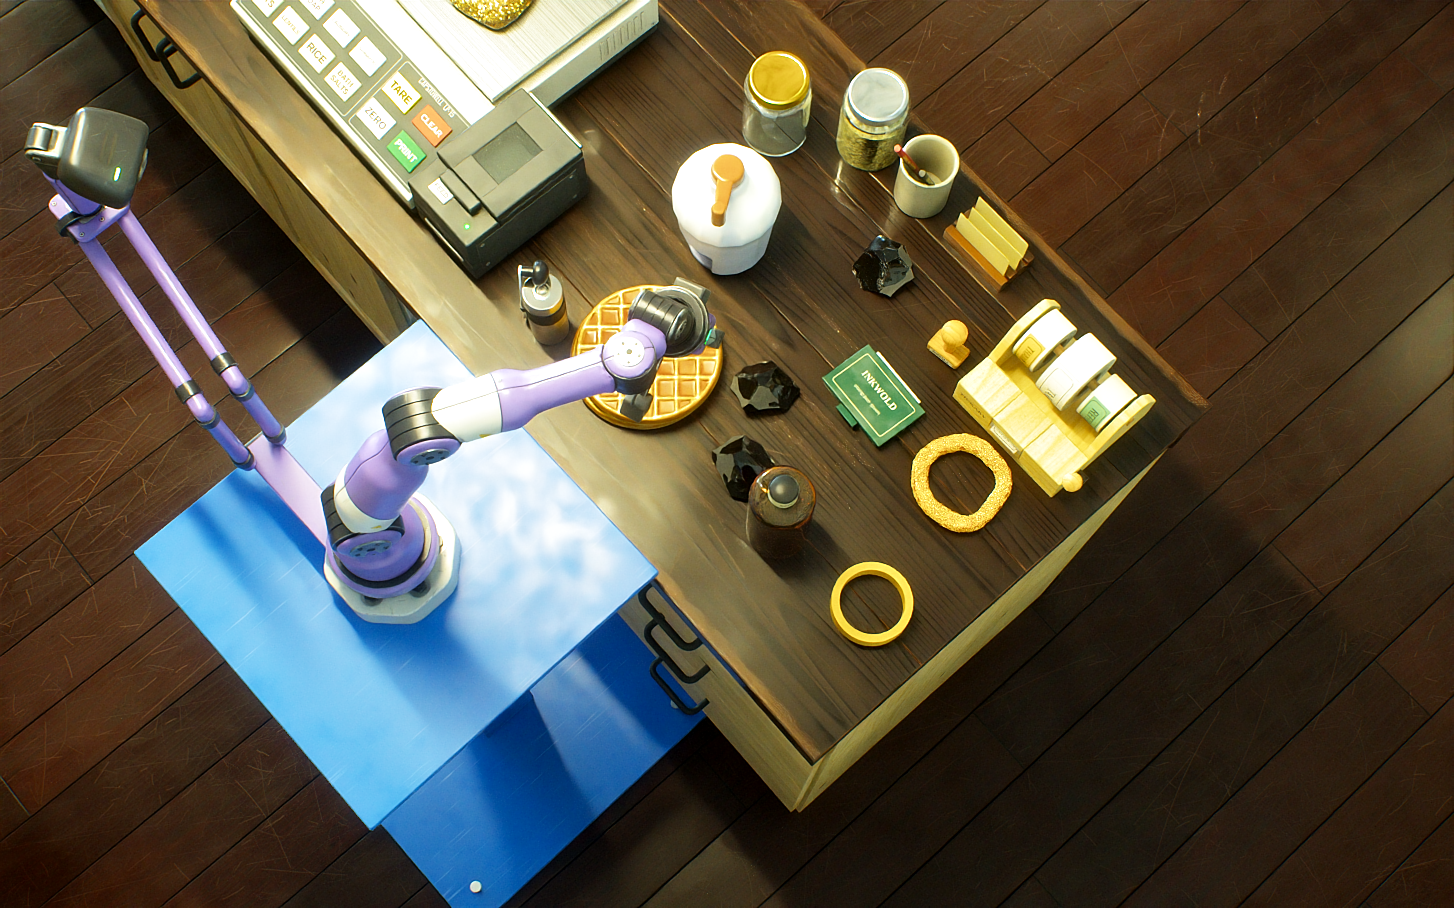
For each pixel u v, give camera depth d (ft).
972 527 6.573
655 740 9.346
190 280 10.196
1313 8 10.770
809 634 6.506
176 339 10.083
